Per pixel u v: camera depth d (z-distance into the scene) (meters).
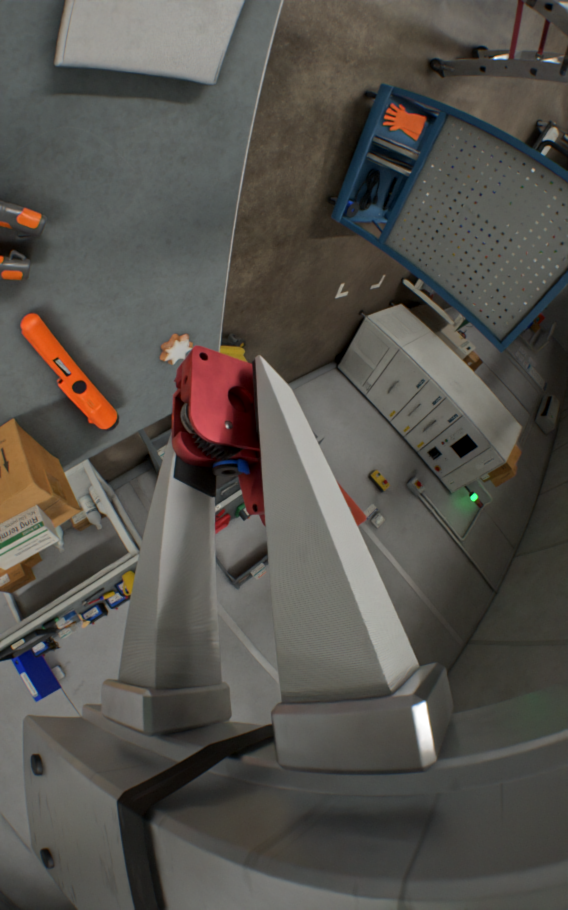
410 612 2.125
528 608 1.804
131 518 2.011
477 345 4.458
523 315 0.877
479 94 0.920
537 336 5.902
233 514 2.015
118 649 1.557
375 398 2.992
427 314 3.266
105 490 1.847
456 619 2.160
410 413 2.682
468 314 1.040
